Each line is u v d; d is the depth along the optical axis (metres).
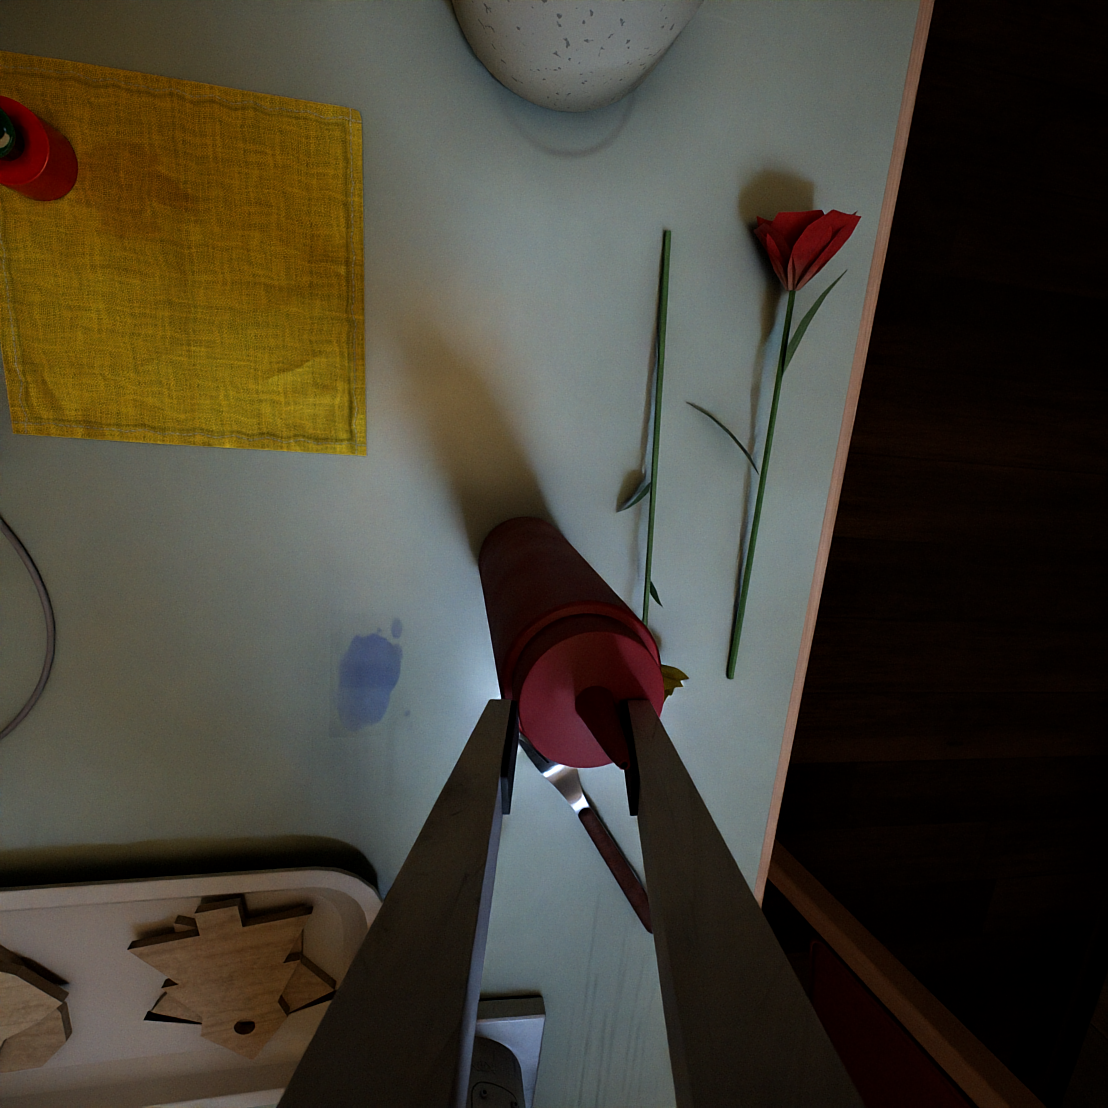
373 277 0.301
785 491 0.368
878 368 1.159
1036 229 1.152
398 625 0.344
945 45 1.045
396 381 0.314
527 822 0.389
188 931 0.352
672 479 0.354
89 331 0.284
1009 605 1.343
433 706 0.359
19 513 0.297
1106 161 1.146
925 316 1.152
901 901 1.490
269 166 0.282
